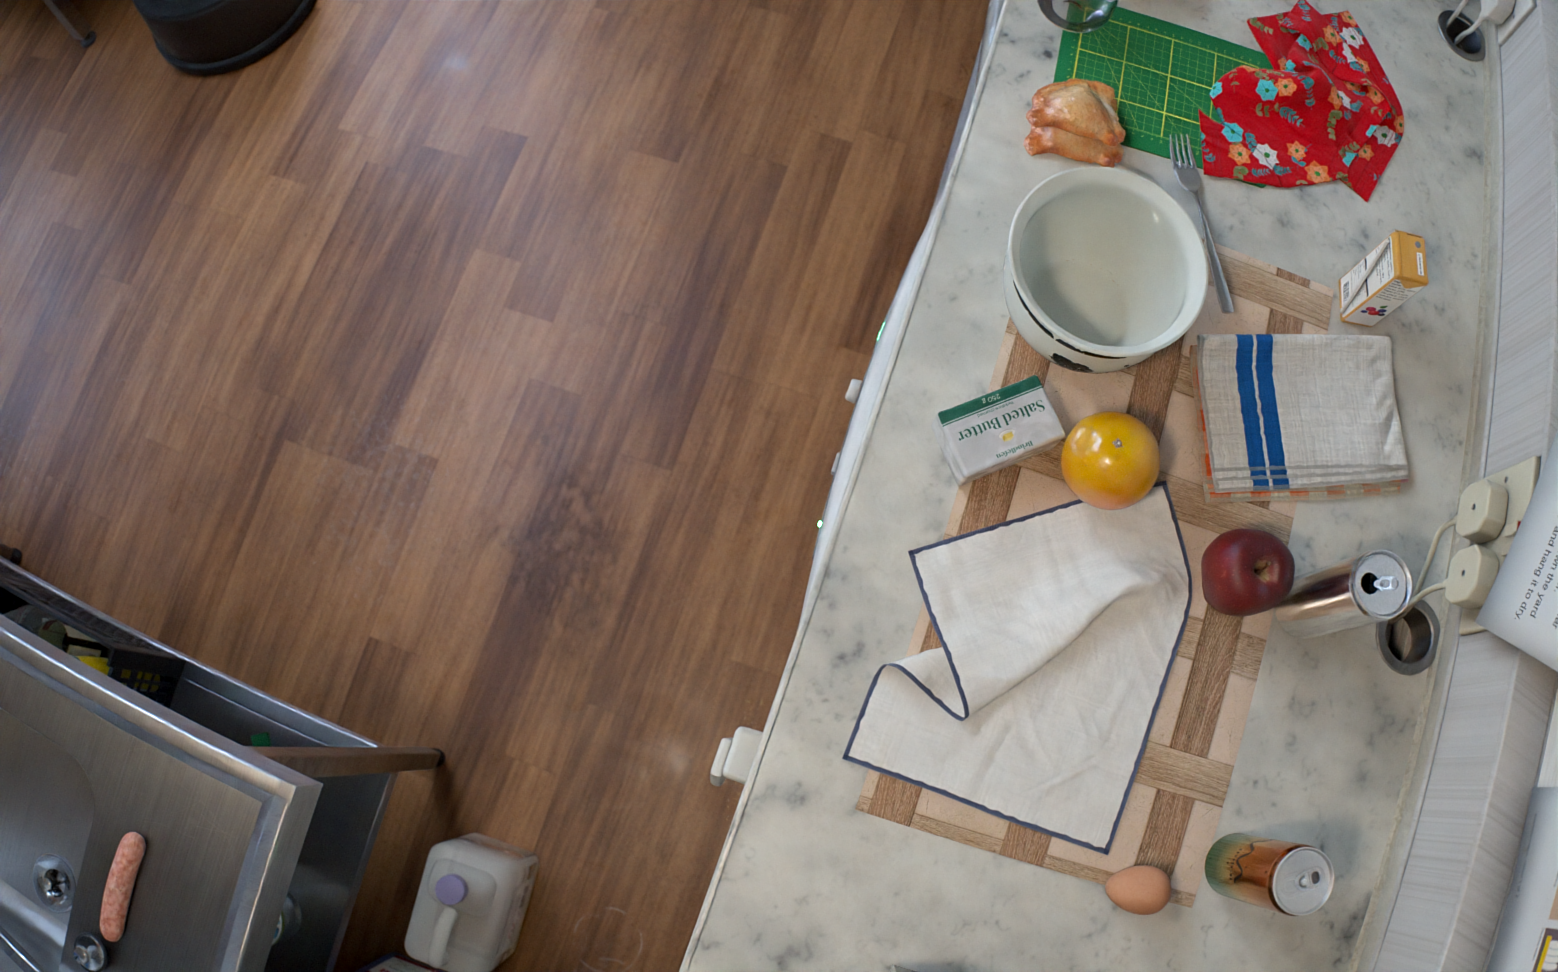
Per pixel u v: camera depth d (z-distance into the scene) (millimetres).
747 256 1985
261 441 1895
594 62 2088
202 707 1523
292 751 1180
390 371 1928
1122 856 880
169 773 896
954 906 871
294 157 2039
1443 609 931
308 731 1519
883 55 2096
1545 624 690
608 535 1858
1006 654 909
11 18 2165
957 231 1019
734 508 1871
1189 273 888
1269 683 917
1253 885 769
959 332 994
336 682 1791
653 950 1690
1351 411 966
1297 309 1004
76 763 1179
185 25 1926
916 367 986
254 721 1520
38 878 1136
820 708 912
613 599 1832
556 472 1885
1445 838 739
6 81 2113
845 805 892
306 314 1956
